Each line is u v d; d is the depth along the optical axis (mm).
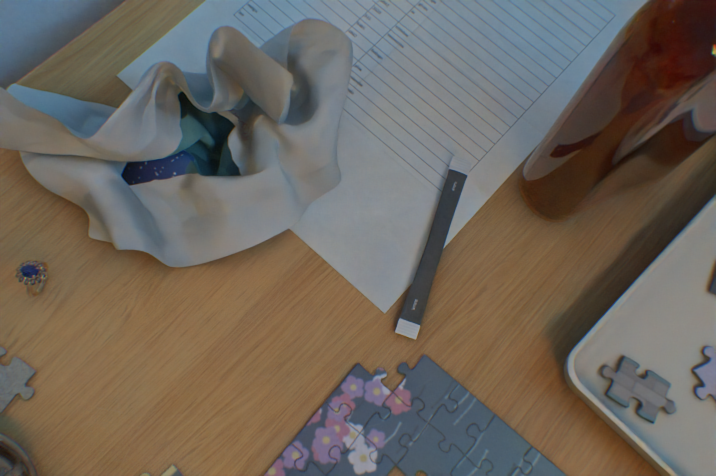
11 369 414
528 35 507
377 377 426
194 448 409
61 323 425
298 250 448
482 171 473
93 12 661
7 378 412
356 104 482
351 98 483
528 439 423
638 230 468
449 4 510
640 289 450
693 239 465
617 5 519
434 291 446
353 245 452
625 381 432
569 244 462
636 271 460
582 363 435
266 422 416
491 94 491
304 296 440
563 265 458
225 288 438
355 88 485
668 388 433
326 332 434
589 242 464
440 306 444
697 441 427
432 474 412
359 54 493
